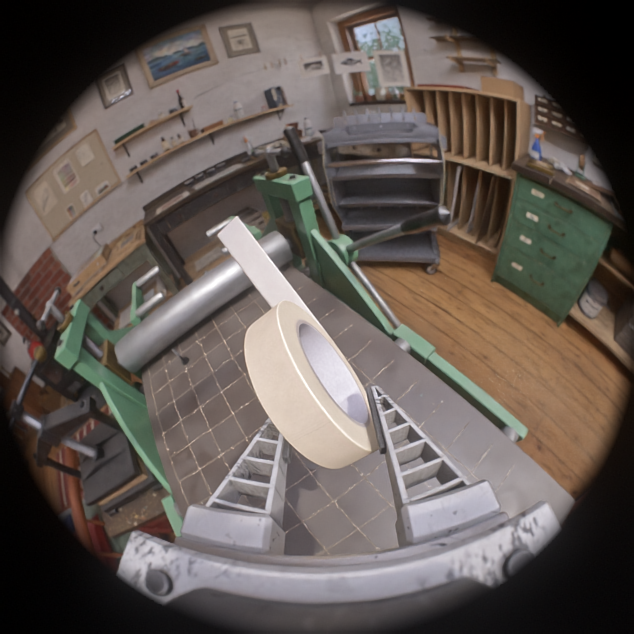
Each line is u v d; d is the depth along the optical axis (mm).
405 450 64
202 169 1914
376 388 96
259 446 78
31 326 1098
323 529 221
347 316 432
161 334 425
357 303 485
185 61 1049
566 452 614
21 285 1069
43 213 1021
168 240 2019
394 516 214
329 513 234
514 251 1138
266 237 504
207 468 299
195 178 1900
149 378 442
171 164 1694
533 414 832
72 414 348
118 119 1083
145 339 411
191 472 296
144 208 1744
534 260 1033
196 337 487
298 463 287
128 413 357
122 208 1619
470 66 828
